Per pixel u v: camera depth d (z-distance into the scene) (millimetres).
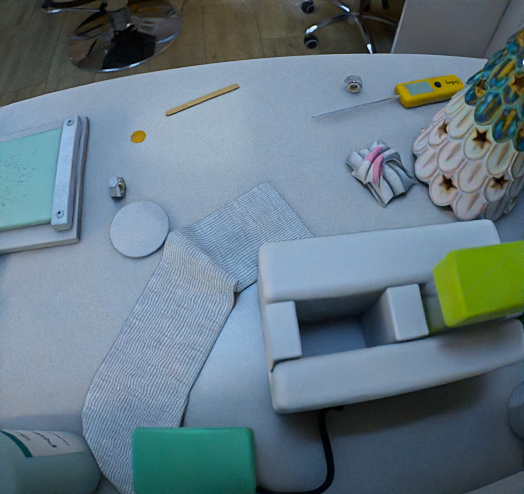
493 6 1208
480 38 1369
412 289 263
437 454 309
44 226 376
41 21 1869
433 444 313
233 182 408
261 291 285
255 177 410
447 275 219
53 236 372
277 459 312
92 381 331
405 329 253
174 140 427
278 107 445
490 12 1237
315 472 307
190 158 419
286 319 255
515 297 205
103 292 364
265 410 327
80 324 352
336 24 1798
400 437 317
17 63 1735
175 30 1751
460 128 334
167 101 449
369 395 239
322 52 1713
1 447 186
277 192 404
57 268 372
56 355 341
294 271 267
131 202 399
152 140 428
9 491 173
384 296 269
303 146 425
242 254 376
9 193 379
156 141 427
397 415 324
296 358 254
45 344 344
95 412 319
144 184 407
